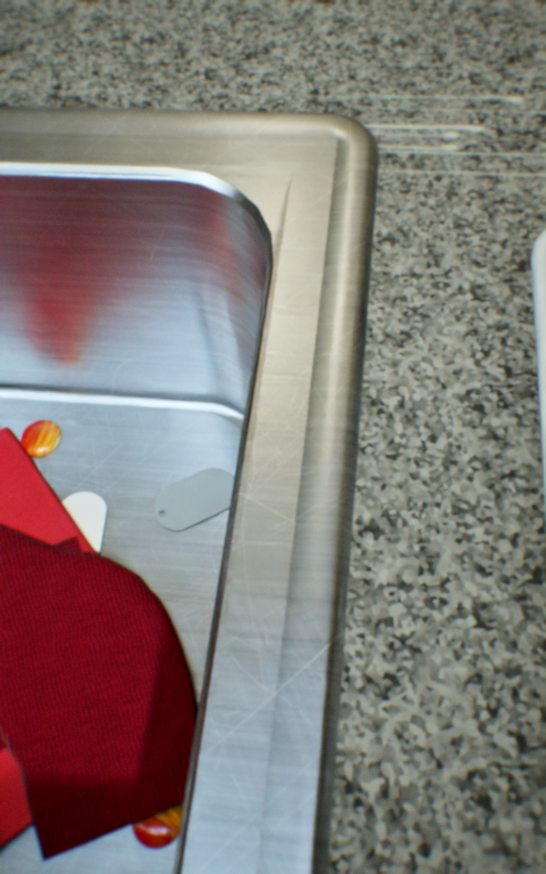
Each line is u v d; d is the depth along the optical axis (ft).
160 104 1.073
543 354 0.739
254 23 1.149
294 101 1.058
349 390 0.811
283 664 0.681
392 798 0.632
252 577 0.723
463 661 0.681
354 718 0.664
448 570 0.722
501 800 0.626
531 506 0.748
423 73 1.070
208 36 1.141
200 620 1.274
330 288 0.881
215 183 0.988
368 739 0.655
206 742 0.655
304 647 0.683
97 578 1.281
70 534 1.340
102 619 1.245
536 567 0.719
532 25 1.106
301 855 0.605
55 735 1.166
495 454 0.778
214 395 1.452
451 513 0.750
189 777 0.650
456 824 0.620
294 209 0.949
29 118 1.056
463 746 0.648
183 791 1.132
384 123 1.025
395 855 0.612
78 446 1.451
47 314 1.294
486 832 0.616
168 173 1.003
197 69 1.105
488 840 0.613
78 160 1.017
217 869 0.608
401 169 0.982
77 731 1.169
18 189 1.052
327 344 0.843
